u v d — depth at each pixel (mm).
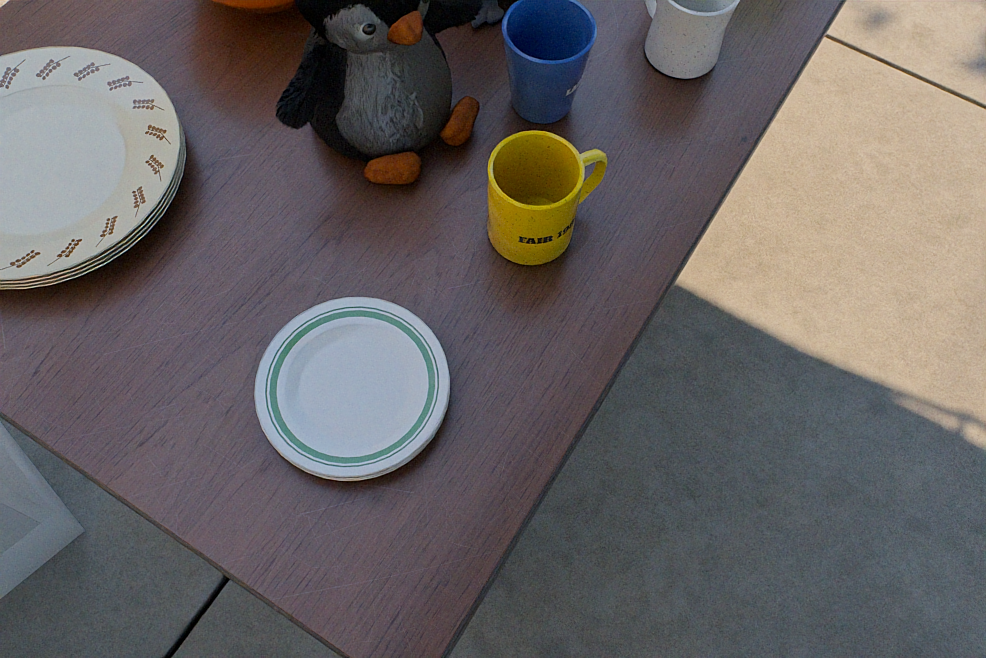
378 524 669
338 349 719
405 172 790
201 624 1323
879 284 1650
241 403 709
